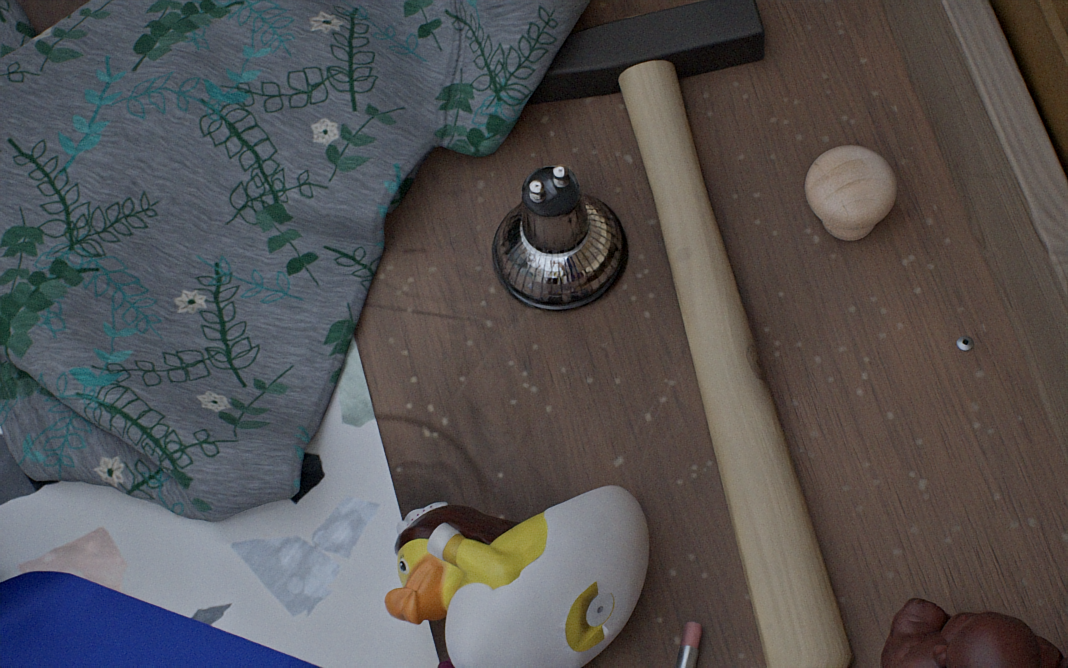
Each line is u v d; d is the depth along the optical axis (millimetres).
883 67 1036
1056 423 945
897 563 934
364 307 1003
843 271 993
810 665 897
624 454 963
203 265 1008
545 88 1029
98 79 1028
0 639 945
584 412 973
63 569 957
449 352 990
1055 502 940
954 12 939
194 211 1009
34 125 1017
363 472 966
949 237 996
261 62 1025
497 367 985
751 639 924
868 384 969
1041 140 910
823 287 990
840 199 972
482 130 1011
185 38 1032
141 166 1005
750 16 1026
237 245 1011
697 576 938
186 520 963
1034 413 958
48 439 964
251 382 977
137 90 1015
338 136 1005
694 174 999
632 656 925
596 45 1025
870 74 1035
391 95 1019
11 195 1008
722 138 1026
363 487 963
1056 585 925
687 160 1001
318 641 935
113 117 1011
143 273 998
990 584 927
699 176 1001
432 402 980
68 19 1052
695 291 972
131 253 1000
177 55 1024
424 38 1046
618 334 988
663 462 961
